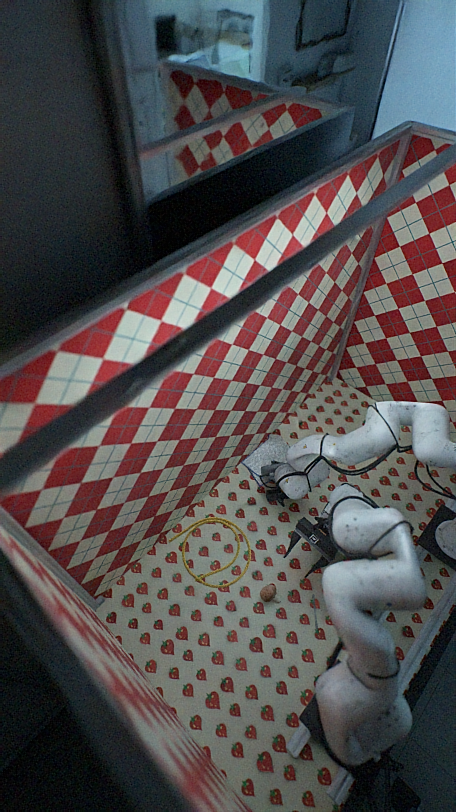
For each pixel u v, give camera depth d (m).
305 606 1.235
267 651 1.166
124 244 0.755
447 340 1.327
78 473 0.835
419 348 1.417
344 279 1.309
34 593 0.369
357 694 0.740
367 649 0.711
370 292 1.423
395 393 1.610
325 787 0.990
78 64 0.543
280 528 1.385
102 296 0.631
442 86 1.318
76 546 0.989
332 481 1.487
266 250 0.894
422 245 1.207
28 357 0.572
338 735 0.745
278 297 1.052
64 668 0.333
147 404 0.882
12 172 0.556
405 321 1.393
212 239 0.724
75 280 0.721
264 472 1.398
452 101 1.433
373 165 1.039
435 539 1.314
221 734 1.055
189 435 1.108
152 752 0.310
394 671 0.744
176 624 1.213
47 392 0.657
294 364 1.395
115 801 1.632
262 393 1.327
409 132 1.041
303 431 1.624
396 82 1.114
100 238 0.711
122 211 0.710
